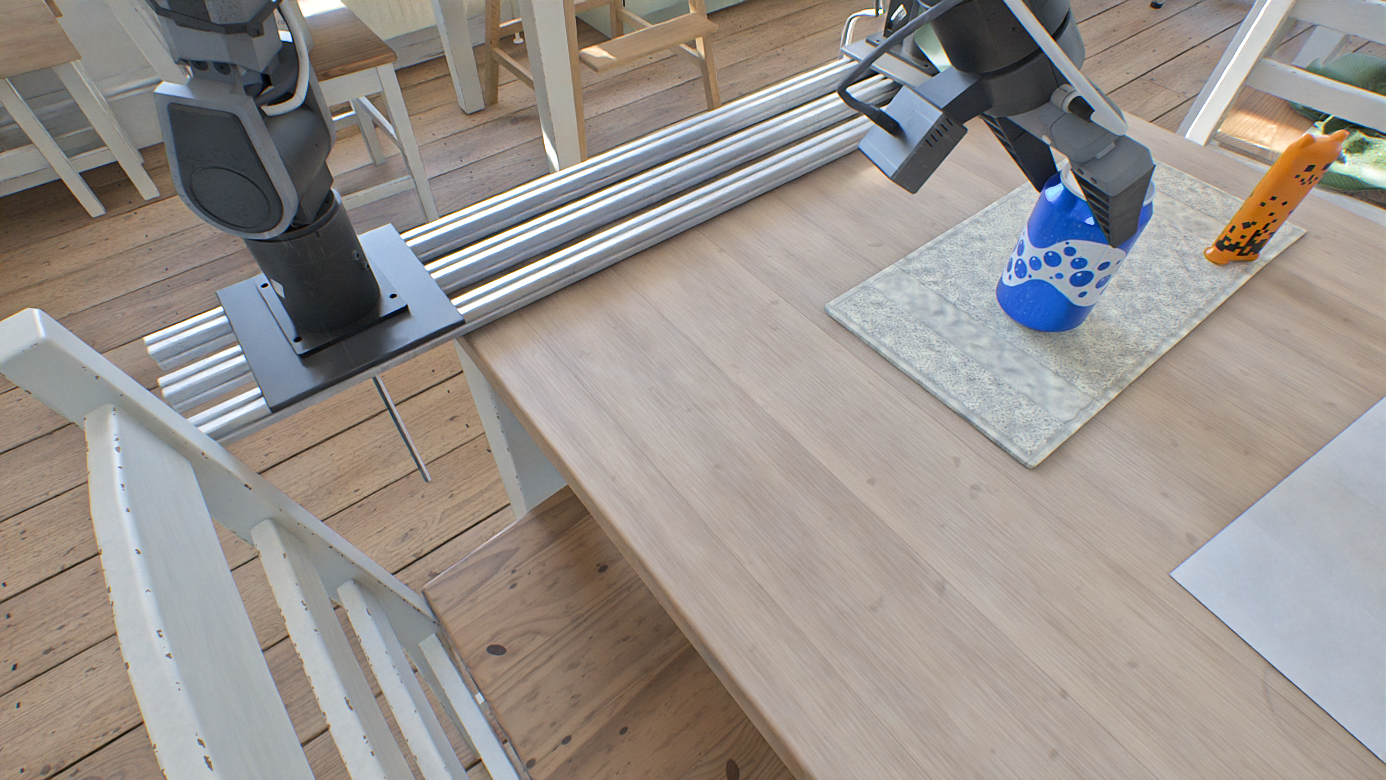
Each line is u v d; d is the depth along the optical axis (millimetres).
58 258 1736
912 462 452
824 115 696
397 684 512
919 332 521
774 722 354
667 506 433
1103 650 375
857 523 424
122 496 308
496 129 2108
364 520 1266
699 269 573
